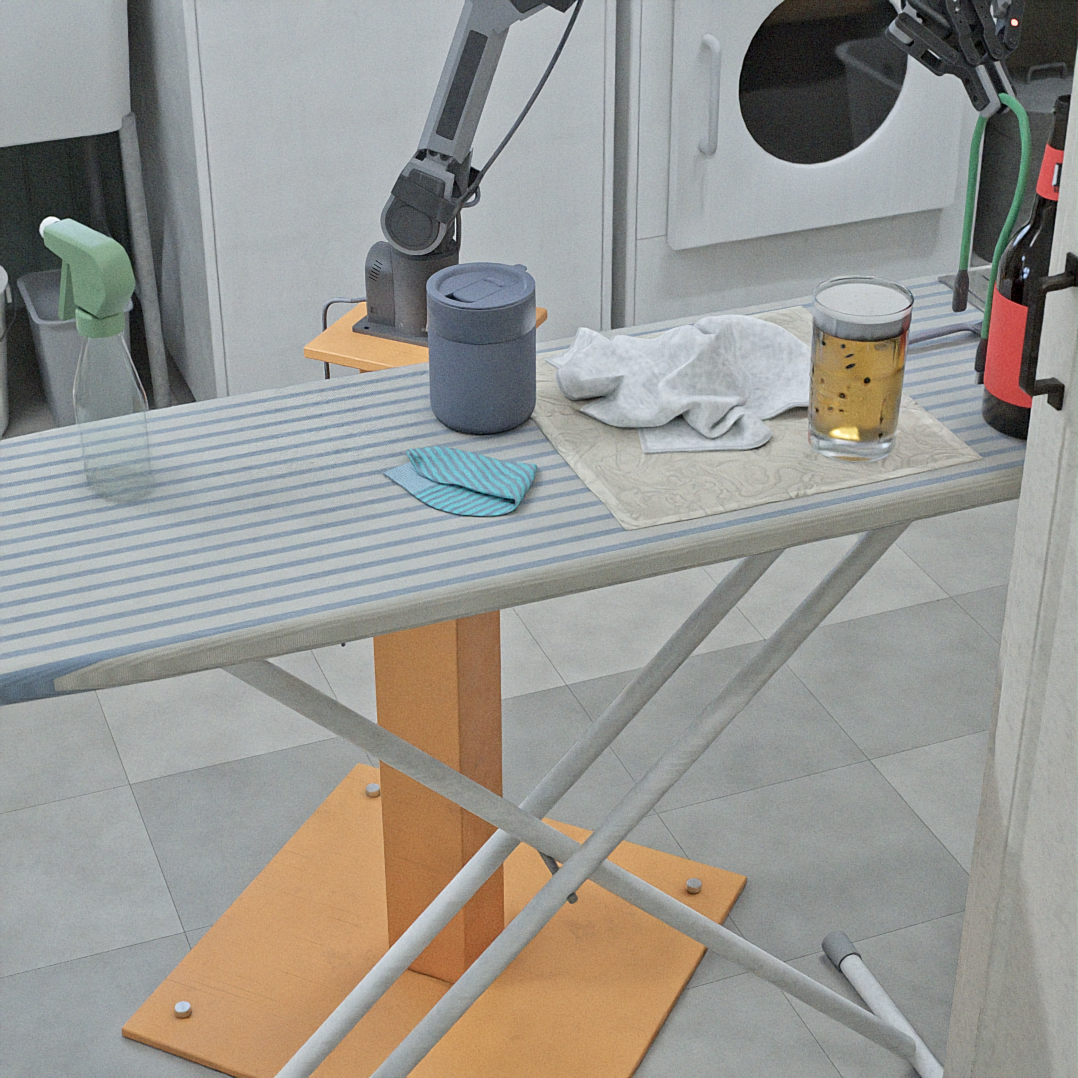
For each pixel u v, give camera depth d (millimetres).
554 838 1948
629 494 1669
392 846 2349
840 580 1857
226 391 3413
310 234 3333
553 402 1804
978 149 1749
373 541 1611
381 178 3332
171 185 3441
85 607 1533
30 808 2710
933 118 3644
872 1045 2347
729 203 3575
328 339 2034
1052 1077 1717
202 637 1502
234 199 3258
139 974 2447
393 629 1550
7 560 1588
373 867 2590
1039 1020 1720
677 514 1643
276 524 1633
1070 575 1552
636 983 2415
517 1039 2339
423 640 2184
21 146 3855
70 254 1584
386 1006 2383
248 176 3248
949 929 2510
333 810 2685
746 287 3711
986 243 4161
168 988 2408
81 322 1598
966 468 1706
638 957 2452
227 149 3215
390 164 3326
